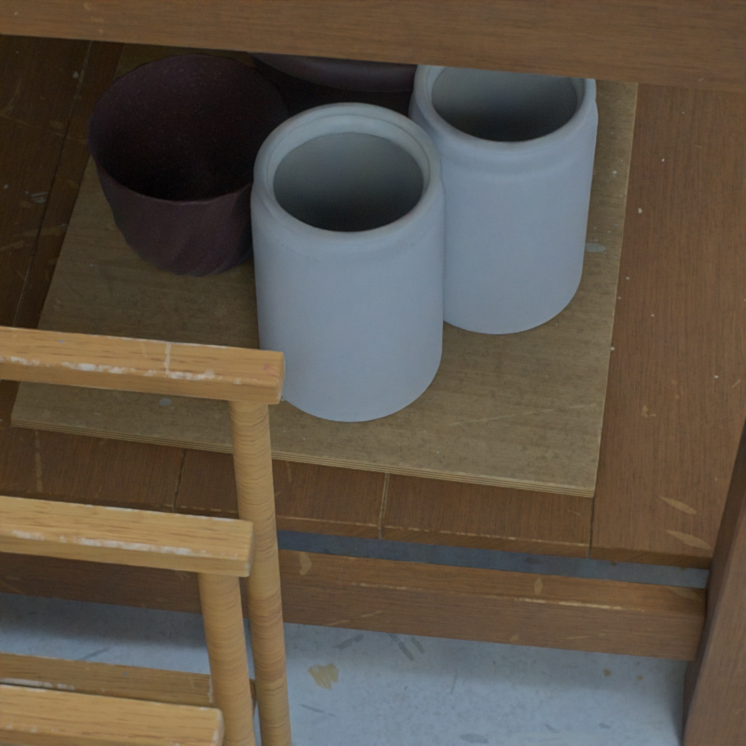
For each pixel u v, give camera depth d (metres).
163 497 1.675
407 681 1.783
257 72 1.741
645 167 1.872
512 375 1.727
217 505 1.671
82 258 1.800
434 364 1.703
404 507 1.669
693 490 1.676
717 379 1.738
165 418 1.704
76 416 1.706
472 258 1.674
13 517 1.142
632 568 1.845
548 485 1.668
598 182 1.846
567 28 1.172
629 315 1.777
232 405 1.219
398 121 1.595
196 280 1.785
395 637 1.808
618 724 1.758
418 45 1.195
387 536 1.669
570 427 1.697
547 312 1.740
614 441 1.704
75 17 1.207
